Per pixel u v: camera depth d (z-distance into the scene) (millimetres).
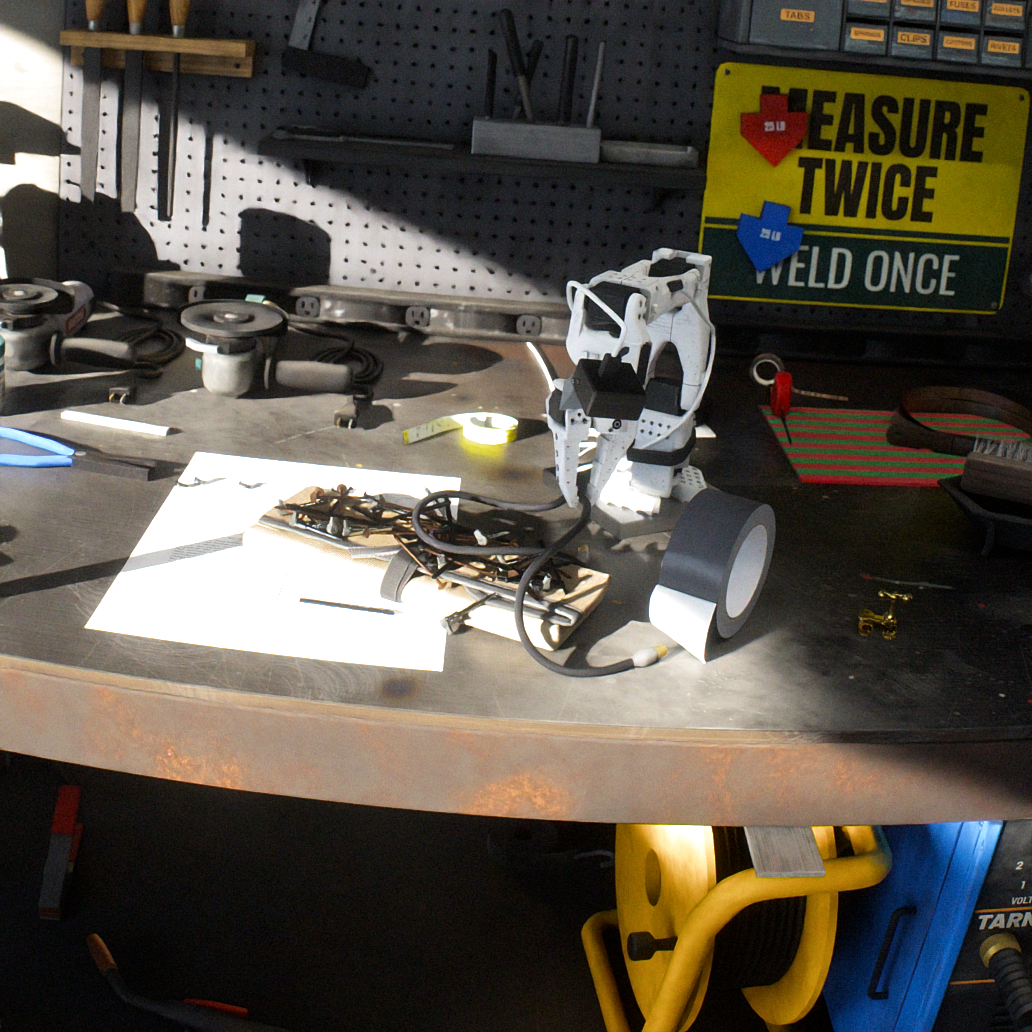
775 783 805
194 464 1211
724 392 1546
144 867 1301
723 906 864
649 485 1116
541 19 1695
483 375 1562
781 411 1438
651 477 1115
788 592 1010
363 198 1739
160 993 1097
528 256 1755
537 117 1711
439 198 1732
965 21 1515
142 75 1697
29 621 877
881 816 804
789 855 778
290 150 1606
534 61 1613
